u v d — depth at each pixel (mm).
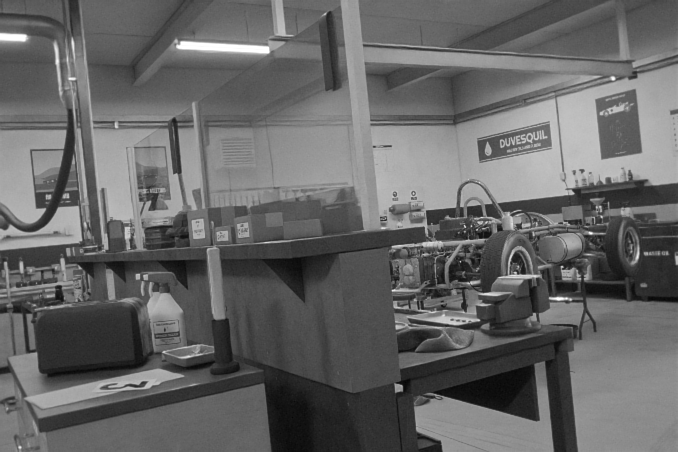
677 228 7079
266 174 9112
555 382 1887
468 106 10594
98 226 4543
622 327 6163
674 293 7173
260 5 6529
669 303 7234
